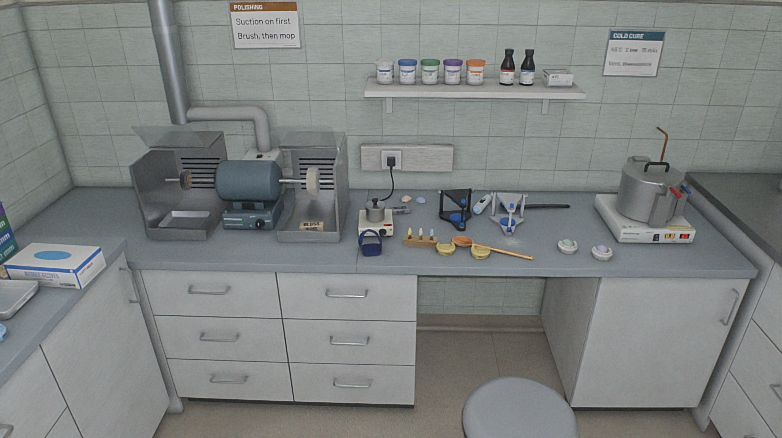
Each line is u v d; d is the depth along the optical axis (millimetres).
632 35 1934
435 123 2135
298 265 1758
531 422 1523
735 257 1778
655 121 2095
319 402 2208
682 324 1850
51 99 2138
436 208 2120
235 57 2032
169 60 1948
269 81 2074
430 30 1958
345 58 2020
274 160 2073
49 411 1367
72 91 2118
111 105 2143
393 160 2136
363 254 1797
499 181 2251
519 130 2136
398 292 1822
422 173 2246
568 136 2141
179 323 1931
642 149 2155
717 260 1762
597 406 2067
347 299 1845
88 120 2179
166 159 2025
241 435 2080
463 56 2000
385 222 1924
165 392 2061
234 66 2049
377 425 2126
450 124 2135
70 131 2206
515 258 1784
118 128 2192
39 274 1455
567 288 2144
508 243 1872
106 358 1645
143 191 1849
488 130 2141
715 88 2019
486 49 1984
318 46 2001
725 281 1754
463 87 1888
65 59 2054
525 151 2180
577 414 2165
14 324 1323
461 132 2150
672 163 2180
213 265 1771
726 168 2181
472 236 1919
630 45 1952
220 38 1998
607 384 2006
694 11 1884
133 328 1814
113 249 1657
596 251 1773
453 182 2261
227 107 2073
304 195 2163
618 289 1784
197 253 1821
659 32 1924
